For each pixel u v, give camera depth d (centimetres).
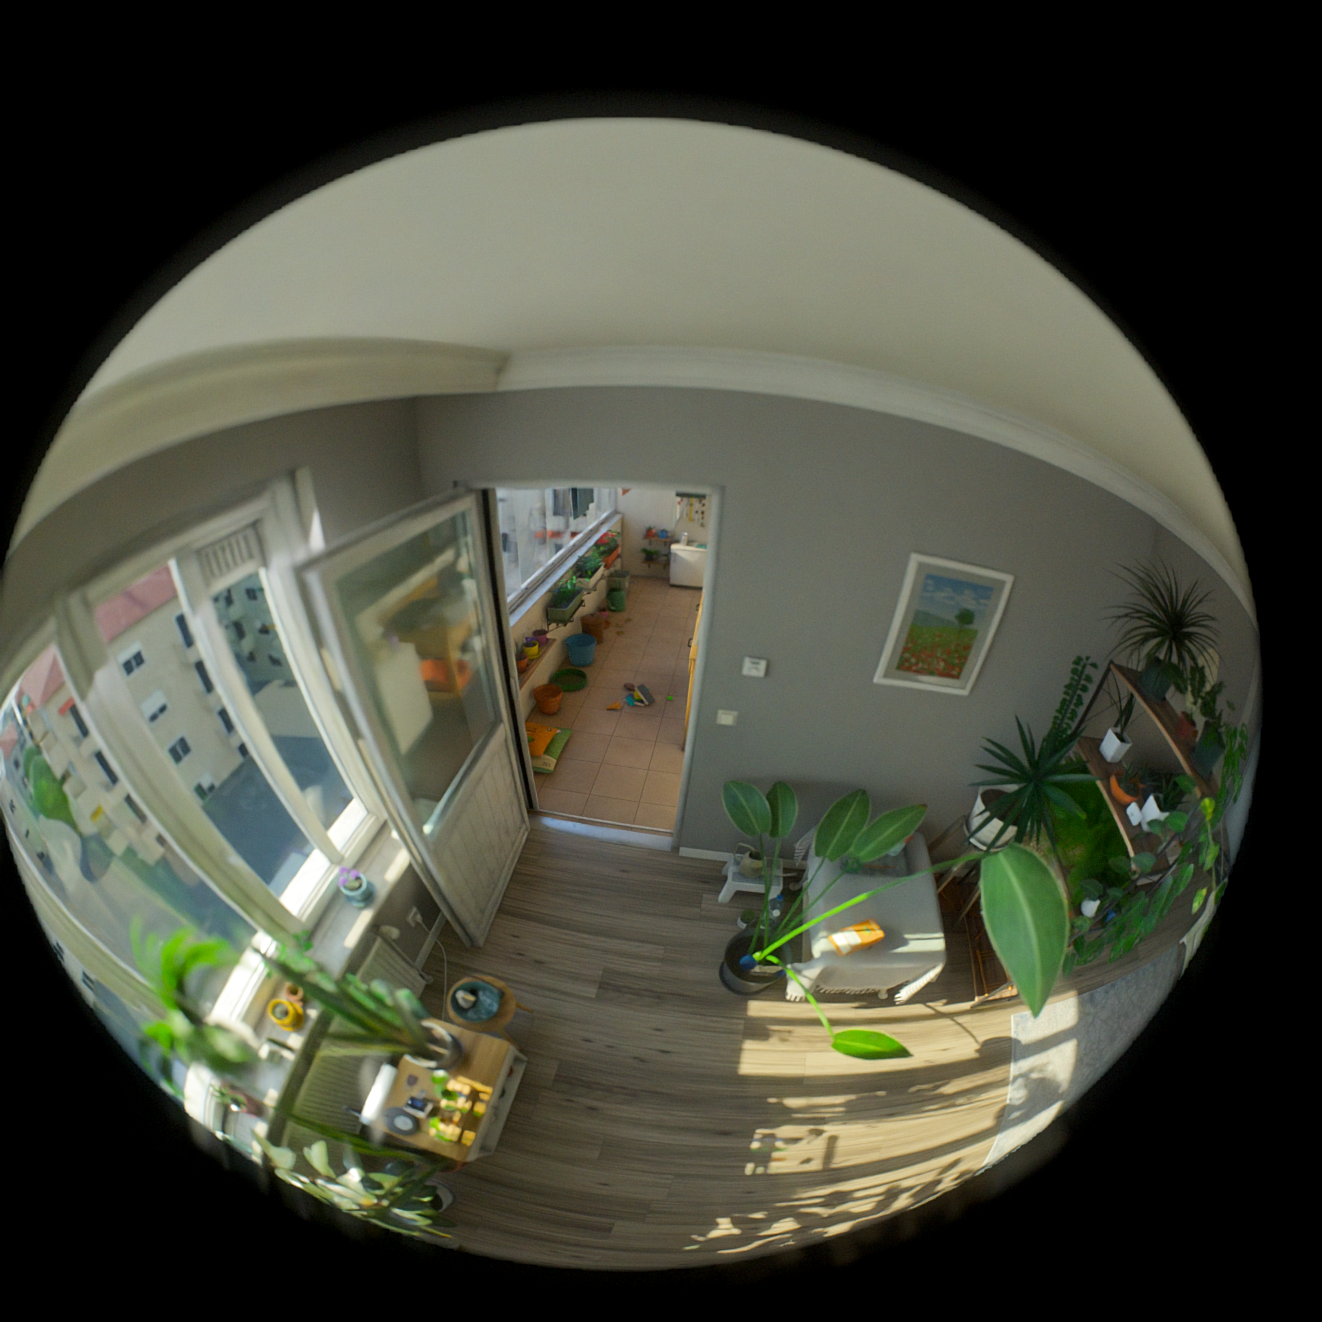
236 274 14.7
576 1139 134.5
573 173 15.0
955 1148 88.2
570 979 210.4
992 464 121.6
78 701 56.4
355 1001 80.2
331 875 154.4
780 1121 138.1
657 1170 119.0
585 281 48.4
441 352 94.9
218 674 103.1
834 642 179.3
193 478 73.5
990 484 126.3
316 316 41.2
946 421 116.8
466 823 201.3
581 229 28.1
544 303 60.9
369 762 136.5
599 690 426.7
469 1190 98.7
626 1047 178.8
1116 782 124.6
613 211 23.6
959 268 19.8
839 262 30.1
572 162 12.9
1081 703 137.9
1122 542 115.7
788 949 198.1
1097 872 121.3
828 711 199.2
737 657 192.7
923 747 199.7
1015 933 99.6
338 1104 106.1
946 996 182.0
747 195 17.8
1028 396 66.9
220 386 46.0
